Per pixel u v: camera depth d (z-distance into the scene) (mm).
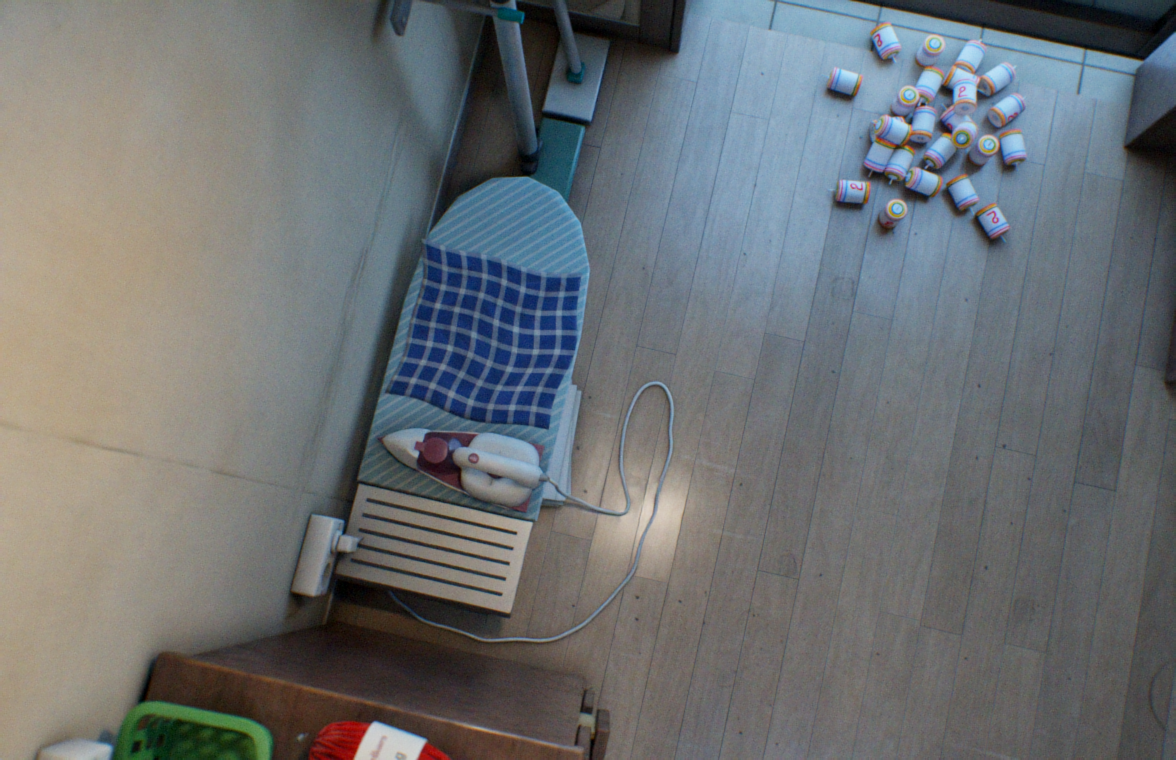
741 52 2170
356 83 1454
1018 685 1982
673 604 2005
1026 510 2031
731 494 2035
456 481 1806
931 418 2057
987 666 1988
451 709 1323
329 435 1707
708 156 2136
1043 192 2125
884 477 2040
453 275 1883
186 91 989
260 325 1304
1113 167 2133
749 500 2034
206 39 1005
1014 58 2167
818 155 2137
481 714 1336
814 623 1999
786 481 2039
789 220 2116
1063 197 2123
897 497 2034
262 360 1338
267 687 1186
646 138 2142
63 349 881
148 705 1087
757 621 2000
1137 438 2051
